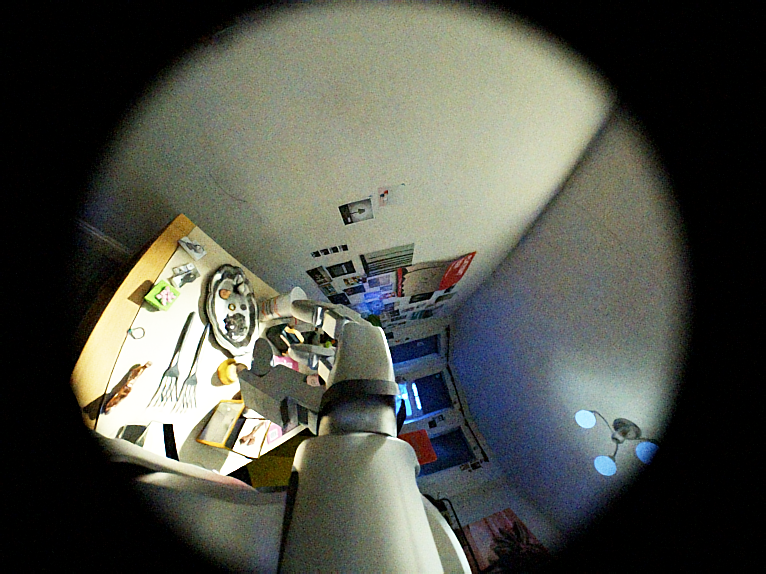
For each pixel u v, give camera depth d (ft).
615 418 0.949
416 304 4.931
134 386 0.294
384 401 0.194
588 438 1.289
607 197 0.943
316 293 3.060
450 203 1.767
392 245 2.322
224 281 1.055
